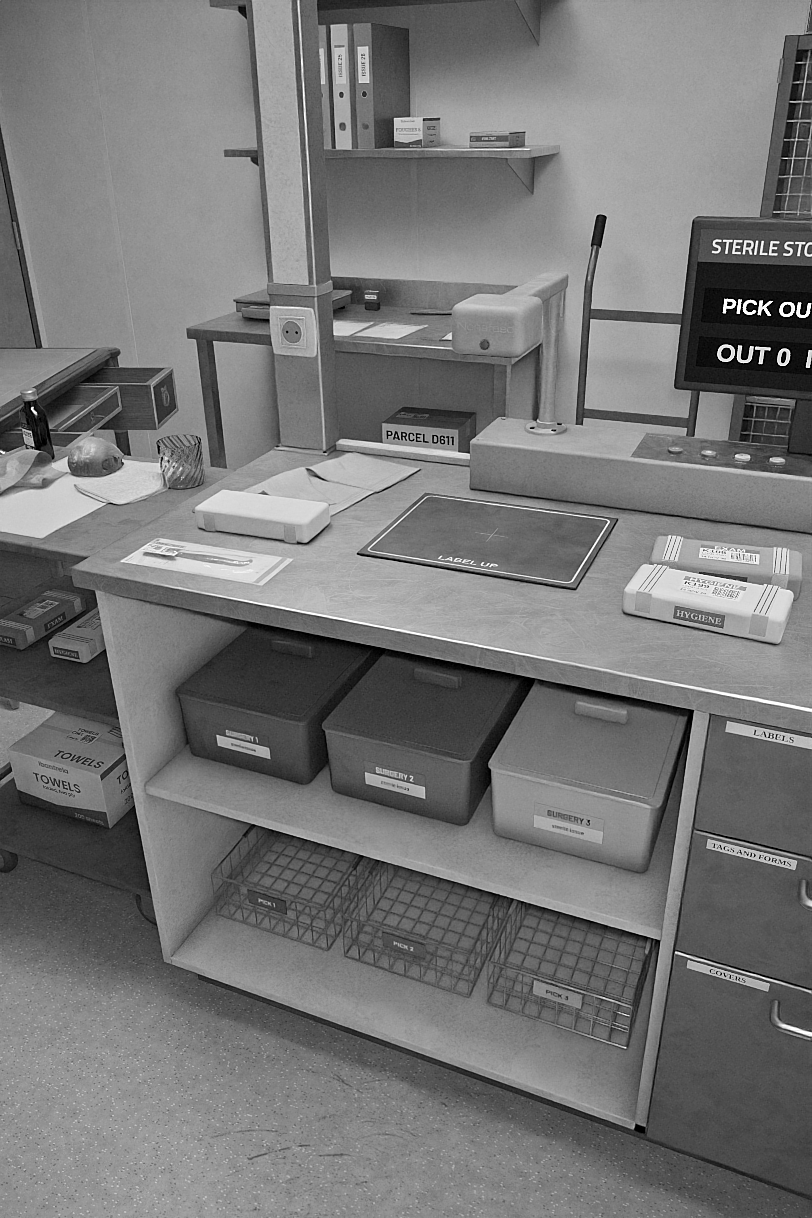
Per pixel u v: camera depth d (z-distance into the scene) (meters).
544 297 1.402
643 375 3.101
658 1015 1.327
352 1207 1.452
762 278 1.385
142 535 1.458
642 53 2.716
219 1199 1.466
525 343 1.249
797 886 1.125
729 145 2.729
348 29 2.720
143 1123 1.578
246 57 3.161
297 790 1.548
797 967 1.176
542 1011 1.619
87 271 3.769
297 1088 1.630
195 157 3.384
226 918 1.817
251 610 1.259
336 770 1.510
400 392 3.465
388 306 3.323
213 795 1.540
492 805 1.421
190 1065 1.673
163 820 1.639
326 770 1.594
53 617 1.942
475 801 1.476
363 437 3.605
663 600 1.173
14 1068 1.673
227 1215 1.444
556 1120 1.571
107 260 3.711
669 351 3.037
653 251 2.929
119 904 2.015
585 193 2.933
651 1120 1.396
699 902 1.192
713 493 1.448
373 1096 1.614
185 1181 1.491
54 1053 1.698
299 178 1.577
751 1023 1.243
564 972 1.691
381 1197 1.464
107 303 3.798
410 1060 1.674
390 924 1.797
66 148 3.570
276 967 1.711
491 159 2.998
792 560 1.255
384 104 2.843
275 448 1.811
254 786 1.559
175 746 1.634
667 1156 1.514
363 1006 1.634
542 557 1.354
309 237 1.616
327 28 2.744
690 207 2.837
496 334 1.243
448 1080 1.638
